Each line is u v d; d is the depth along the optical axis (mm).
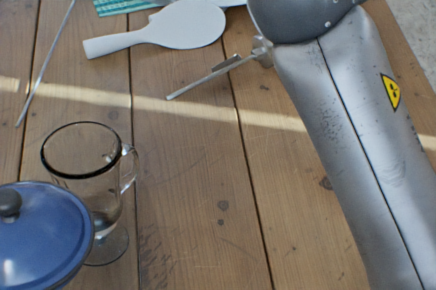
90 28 1048
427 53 2264
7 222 520
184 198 804
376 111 431
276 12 438
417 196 431
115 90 943
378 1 1106
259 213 790
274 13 439
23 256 507
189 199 803
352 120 432
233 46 1017
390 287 439
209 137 878
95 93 939
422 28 2366
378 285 448
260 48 960
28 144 867
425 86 953
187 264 737
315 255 746
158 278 724
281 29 444
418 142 444
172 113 910
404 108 446
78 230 538
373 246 442
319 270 732
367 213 439
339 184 450
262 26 455
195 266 735
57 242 521
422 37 2329
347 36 435
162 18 1019
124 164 843
